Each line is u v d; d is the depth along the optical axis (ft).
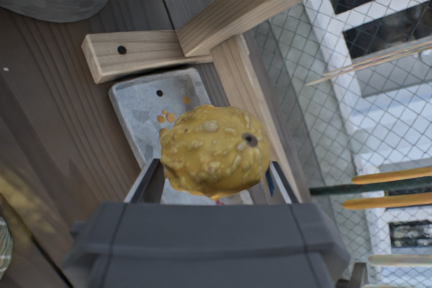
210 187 0.407
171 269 0.205
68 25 0.550
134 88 0.715
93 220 0.229
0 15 0.433
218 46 0.844
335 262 0.274
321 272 0.224
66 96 0.536
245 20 0.684
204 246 0.228
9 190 0.409
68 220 0.498
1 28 0.432
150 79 0.748
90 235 0.208
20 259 0.404
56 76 0.517
